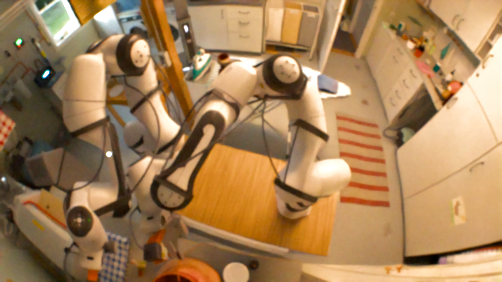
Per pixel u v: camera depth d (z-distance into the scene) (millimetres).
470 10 670
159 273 573
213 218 844
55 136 2126
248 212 856
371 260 1411
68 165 1382
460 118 916
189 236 1604
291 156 555
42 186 1153
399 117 1881
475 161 741
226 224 830
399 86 1843
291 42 2600
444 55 1371
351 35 3293
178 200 397
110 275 648
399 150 1797
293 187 518
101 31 2462
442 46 1420
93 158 2002
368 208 1665
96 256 373
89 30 2282
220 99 458
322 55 2475
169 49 1184
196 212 858
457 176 910
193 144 411
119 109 2374
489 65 552
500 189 479
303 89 473
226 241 1584
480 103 694
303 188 518
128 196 431
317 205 859
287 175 535
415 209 1358
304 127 503
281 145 2040
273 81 436
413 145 1550
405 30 1958
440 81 1369
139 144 623
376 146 1998
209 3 2061
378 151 1965
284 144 2045
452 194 933
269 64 429
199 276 549
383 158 1919
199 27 2427
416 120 1869
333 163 549
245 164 972
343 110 2272
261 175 942
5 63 1022
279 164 968
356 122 2171
